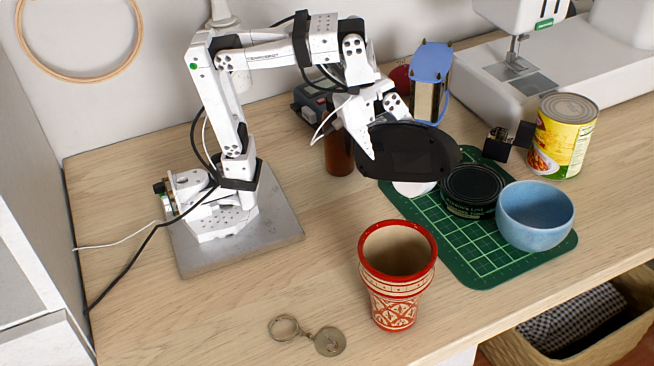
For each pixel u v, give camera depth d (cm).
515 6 74.5
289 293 66.9
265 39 60.3
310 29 56.6
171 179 69.5
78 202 81.3
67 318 58.2
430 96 82.8
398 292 54.9
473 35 112.7
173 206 77.5
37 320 57.8
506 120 83.8
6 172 53.3
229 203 73.6
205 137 91.5
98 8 78.8
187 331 63.7
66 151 89.4
